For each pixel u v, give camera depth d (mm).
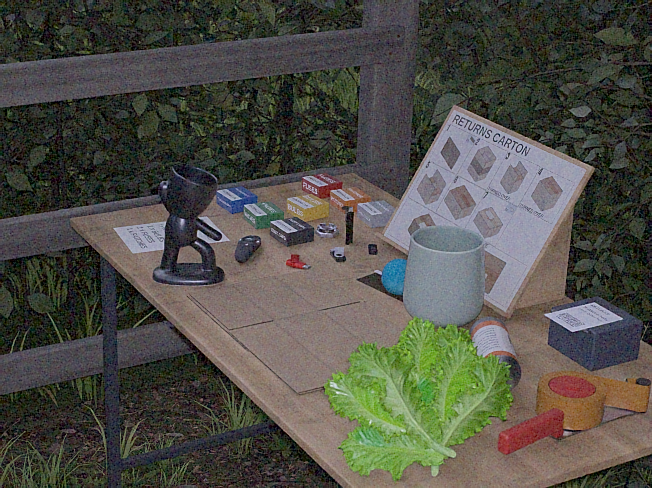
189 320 2403
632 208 3588
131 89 2967
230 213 2912
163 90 3444
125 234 2777
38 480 3243
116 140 4089
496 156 2601
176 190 2474
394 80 3370
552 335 2339
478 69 3521
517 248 2469
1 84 2811
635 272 3082
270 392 2162
